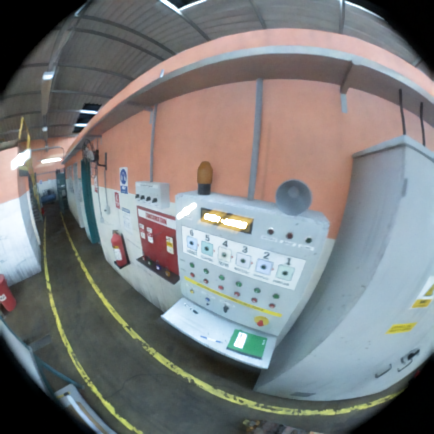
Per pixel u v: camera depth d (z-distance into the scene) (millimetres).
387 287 210
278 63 380
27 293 730
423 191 126
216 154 787
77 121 4894
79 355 600
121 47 1966
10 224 699
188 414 448
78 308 1203
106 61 2237
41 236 2357
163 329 1405
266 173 692
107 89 3840
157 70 815
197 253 756
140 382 669
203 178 704
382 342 199
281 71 432
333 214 584
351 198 485
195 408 528
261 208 569
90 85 2973
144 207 1207
